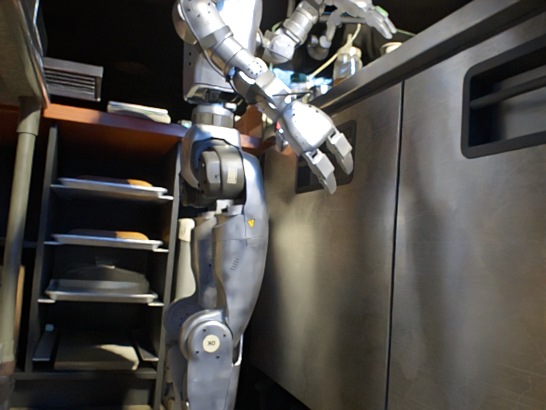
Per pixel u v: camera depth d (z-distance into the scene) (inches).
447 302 29.22
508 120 28.03
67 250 78.62
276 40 48.63
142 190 61.23
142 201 71.46
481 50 28.56
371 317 36.67
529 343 23.51
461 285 28.28
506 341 24.84
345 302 40.49
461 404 27.28
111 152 75.30
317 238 46.60
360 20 63.61
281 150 37.32
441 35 31.44
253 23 38.68
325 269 44.42
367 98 42.37
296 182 52.62
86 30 221.49
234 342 34.64
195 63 37.90
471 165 28.47
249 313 35.23
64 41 235.67
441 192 30.69
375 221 37.42
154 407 59.61
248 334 64.97
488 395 25.54
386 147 37.02
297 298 49.59
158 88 298.86
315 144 32.95
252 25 38.61
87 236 59.56
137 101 330.16
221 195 35.07
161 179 74.54
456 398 27.70
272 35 49.99
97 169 80.90
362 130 40.66
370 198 38.42
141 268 82.64
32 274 67.35
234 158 34.97
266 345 56.44
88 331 77.08
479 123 29.14
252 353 60.65
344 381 39.42
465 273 28.07
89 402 59.12
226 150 35.42
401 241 34.08
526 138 24.83
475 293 27.20
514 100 27.74
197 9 32.29
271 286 56.80
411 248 32.96
